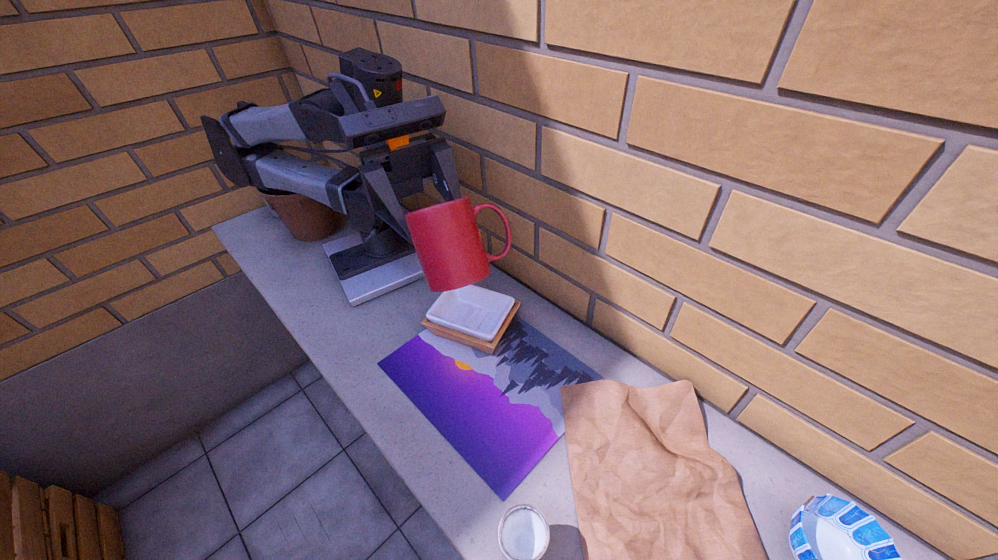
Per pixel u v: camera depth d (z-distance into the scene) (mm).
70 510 887
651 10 310
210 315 1056
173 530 996
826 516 381
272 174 634
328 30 695
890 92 240
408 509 1021
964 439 315
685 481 415
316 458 1124
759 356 410
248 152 654
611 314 548
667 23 307
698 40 298
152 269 913
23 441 887
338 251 725
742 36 278
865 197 276
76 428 952
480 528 402
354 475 1087
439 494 426
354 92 481
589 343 575
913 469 355
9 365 809
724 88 305
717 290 404
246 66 857
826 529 383
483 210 645
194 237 942
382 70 457
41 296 796
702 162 345
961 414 305
